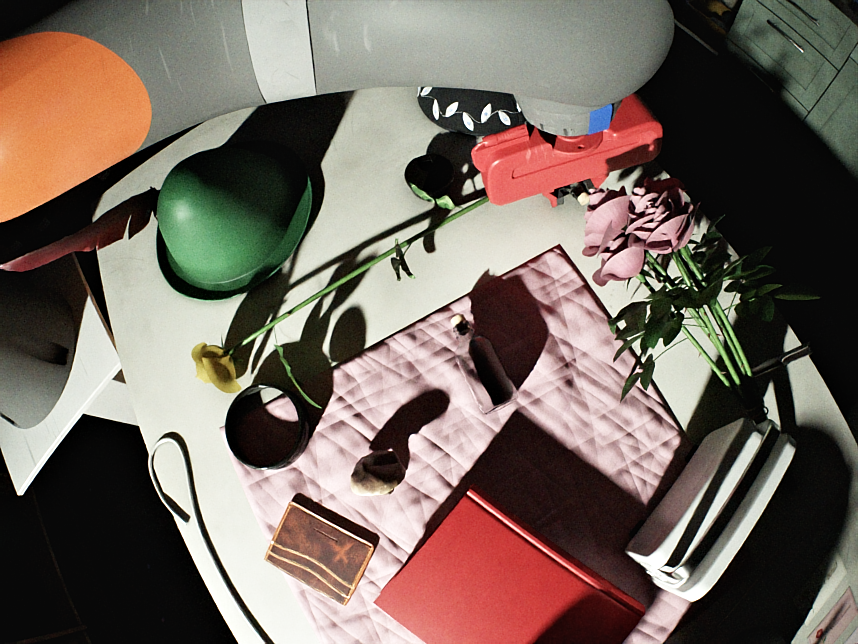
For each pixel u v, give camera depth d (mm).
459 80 234
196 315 494
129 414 777
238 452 426
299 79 223
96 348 536
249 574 394
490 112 511
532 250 485
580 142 385
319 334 473
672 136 1577
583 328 452
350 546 393
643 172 511
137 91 175
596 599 330
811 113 1087
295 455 418
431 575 351
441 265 488
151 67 170
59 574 1078
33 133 149
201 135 596
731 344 354
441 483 413
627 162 422
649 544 314
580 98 248
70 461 1327
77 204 1755
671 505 340
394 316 473
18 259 260
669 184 358
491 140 386
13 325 439
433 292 478
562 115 317
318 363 462
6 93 127
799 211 1430
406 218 511
